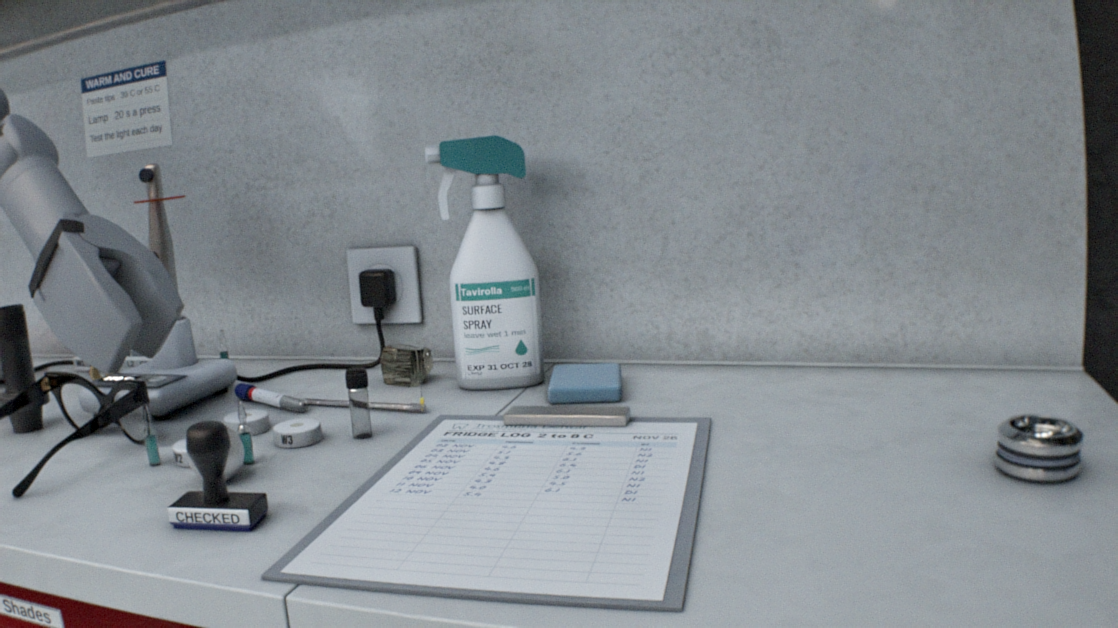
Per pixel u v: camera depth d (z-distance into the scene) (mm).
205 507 581
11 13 1158
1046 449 504
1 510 644
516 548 514
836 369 840
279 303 1086
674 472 608
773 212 843
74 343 750
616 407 737
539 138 918
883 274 813
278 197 1054
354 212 1020
